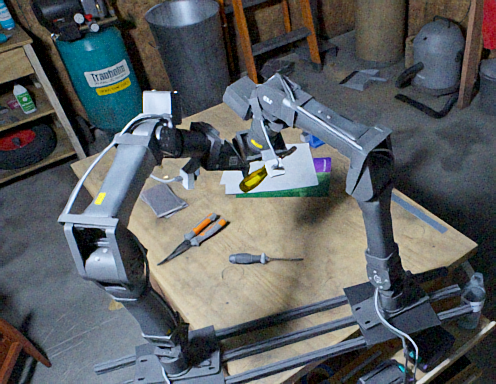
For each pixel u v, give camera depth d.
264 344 1.195
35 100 2.900
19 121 2.747
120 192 0.844
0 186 3.045
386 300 1.195
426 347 1.365
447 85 3.443
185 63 3.177
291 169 1.696
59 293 2.434
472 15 2.982
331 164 1.710
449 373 1.624
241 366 1.181
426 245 1.427
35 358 2.064
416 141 3.187
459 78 3.497
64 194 2.965
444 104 3.479
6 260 2.605
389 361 1.340
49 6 2.664
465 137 3.194
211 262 1.417
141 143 0.896
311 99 0.981
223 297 1.327
